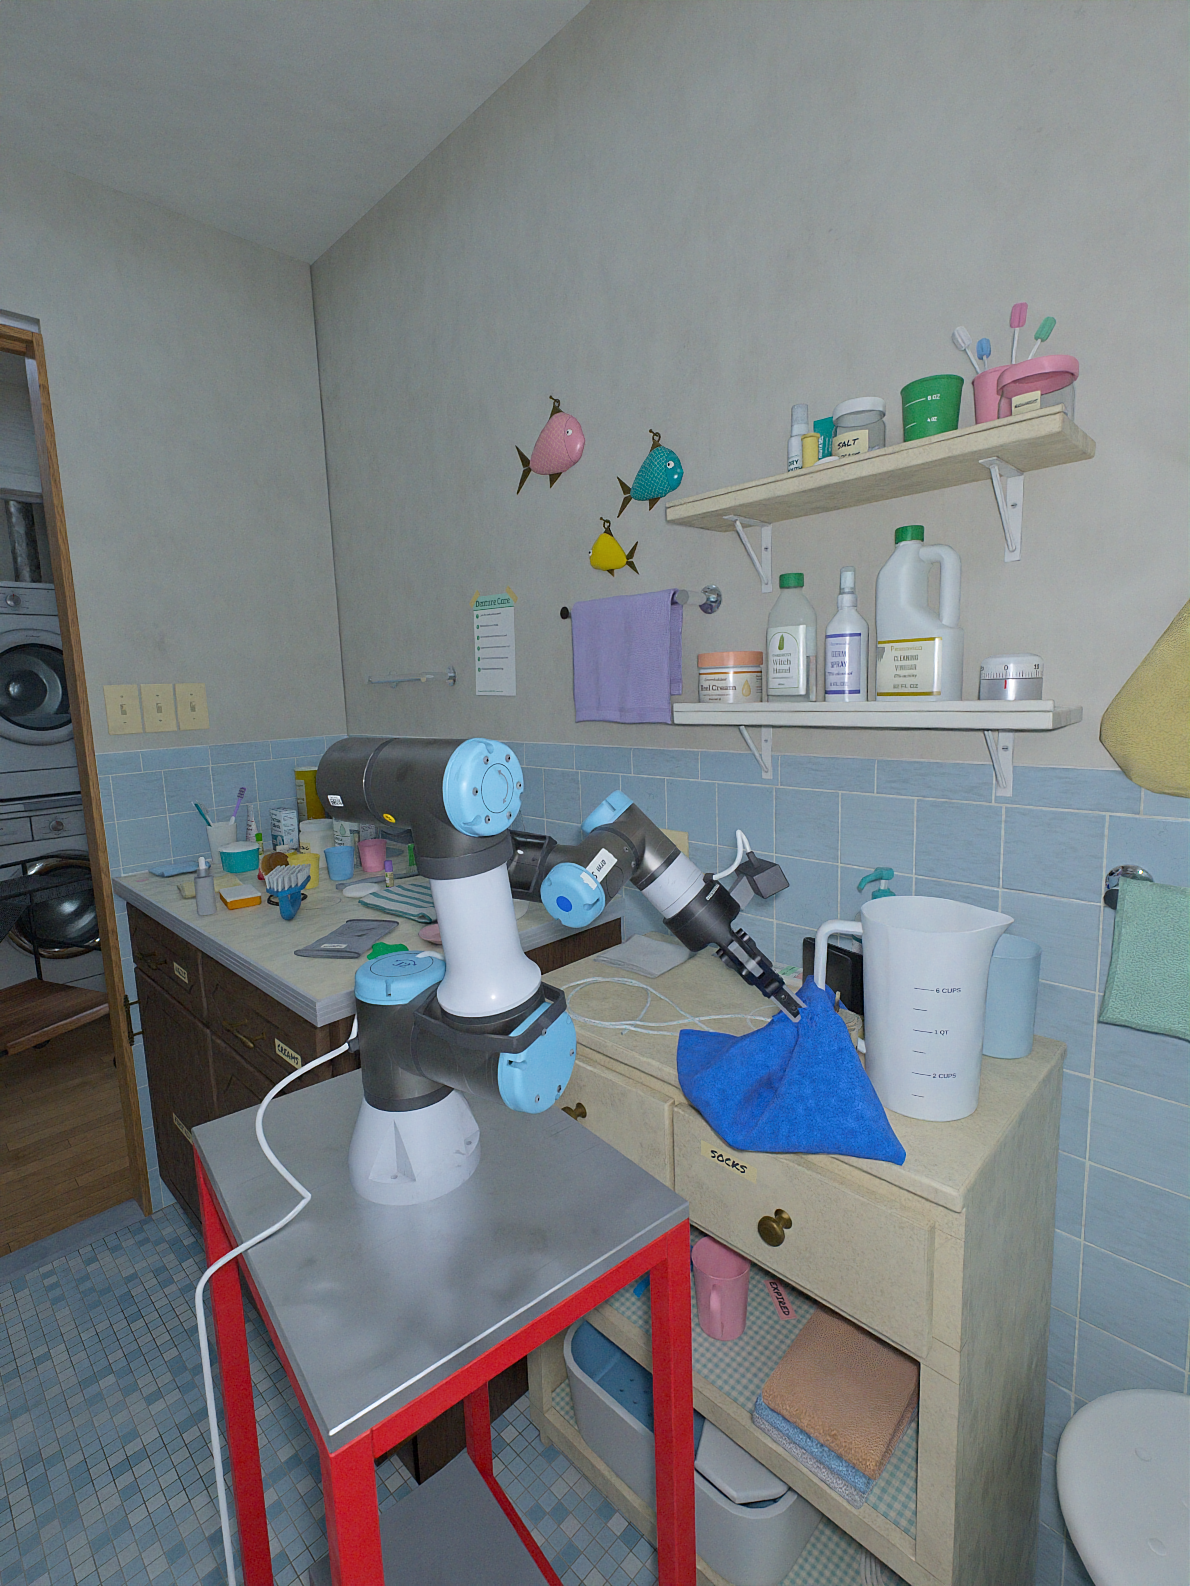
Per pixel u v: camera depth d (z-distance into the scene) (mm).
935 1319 712
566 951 1342
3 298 1534
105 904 1733
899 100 930
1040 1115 857
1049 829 907
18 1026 2354
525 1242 631
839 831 1102
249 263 1864
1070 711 825
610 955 1243
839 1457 818
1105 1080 897
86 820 1764
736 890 794
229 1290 831
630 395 1282
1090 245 814
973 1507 770
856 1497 804
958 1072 751
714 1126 772
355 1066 1059
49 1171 2036
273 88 1396
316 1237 645
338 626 2096
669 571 1269
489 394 1538
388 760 583
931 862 1011
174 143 1525
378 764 587
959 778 973
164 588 1780
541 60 1331
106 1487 1212
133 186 1649
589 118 1272
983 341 884
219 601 1869
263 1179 725
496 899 596
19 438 2660
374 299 1788
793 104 1024
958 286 909
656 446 1250
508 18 1268
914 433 891
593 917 710
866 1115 709
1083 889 889
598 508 1365
